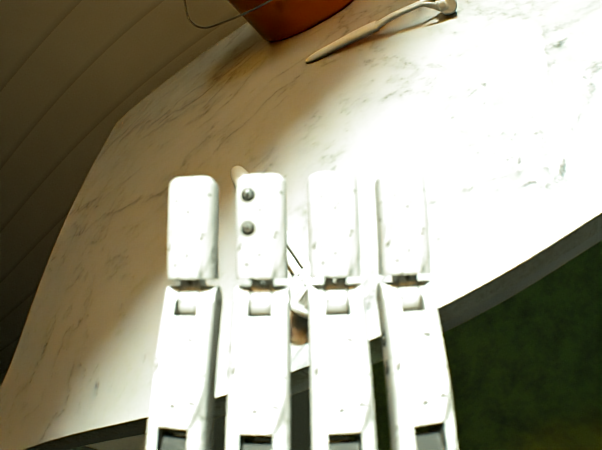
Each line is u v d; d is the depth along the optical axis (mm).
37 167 998
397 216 98
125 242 376
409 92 268
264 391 80
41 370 322
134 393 223
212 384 88
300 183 268
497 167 182
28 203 1077
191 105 563
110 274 352
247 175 101
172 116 587
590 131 157
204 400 80
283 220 100
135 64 867
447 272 163
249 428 75
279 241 98
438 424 77
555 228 142
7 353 1684
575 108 171
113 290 327
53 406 268
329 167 261
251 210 99
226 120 429
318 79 366
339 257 97
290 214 252
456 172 196
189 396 79
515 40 239
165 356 85
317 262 97
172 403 78
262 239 98
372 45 356
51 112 893
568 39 207
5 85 803
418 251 97
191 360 85
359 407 77
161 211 370
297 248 221
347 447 74
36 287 1355
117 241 392
